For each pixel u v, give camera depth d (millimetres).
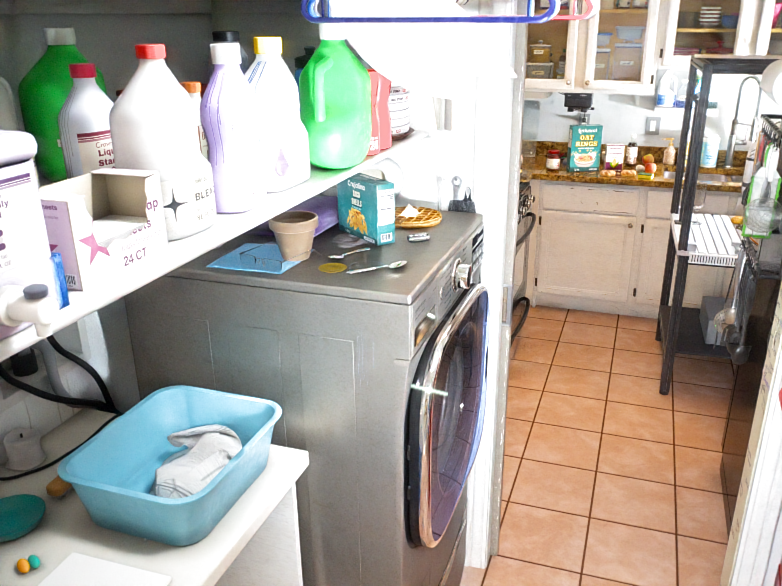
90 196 982
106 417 1778
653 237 4371
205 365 1702
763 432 2061
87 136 1103
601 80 4416
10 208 722
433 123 2010
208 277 1610
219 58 1142
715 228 3761
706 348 3674
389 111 1747
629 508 2857
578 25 4359
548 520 2794
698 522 2775
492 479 2453
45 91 1320
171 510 1282
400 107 1854
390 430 1597
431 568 1951
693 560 2582
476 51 1321
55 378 1674
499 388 2347
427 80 1223
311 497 1742
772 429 2040
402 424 1585
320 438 1668
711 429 3394
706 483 3005
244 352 1651
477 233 1996
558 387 3787
